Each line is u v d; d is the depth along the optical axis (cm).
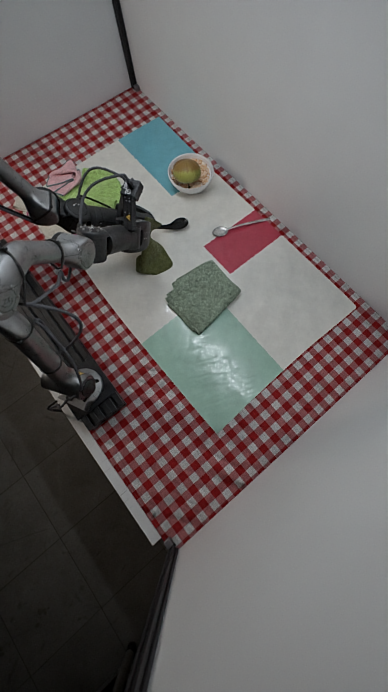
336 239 87.2
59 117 113.1
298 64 64.1
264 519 52.4
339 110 63.2
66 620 145.1
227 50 76.2
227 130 94.8
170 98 108.3
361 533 31.3
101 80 112.9
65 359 85.9
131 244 75.6
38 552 153.0
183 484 79.5
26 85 99.8
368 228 75.9
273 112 76.7
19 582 149.5
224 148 101.7
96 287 96.1
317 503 43.5
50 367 60.3
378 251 78.0
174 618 45.9
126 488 79.5
